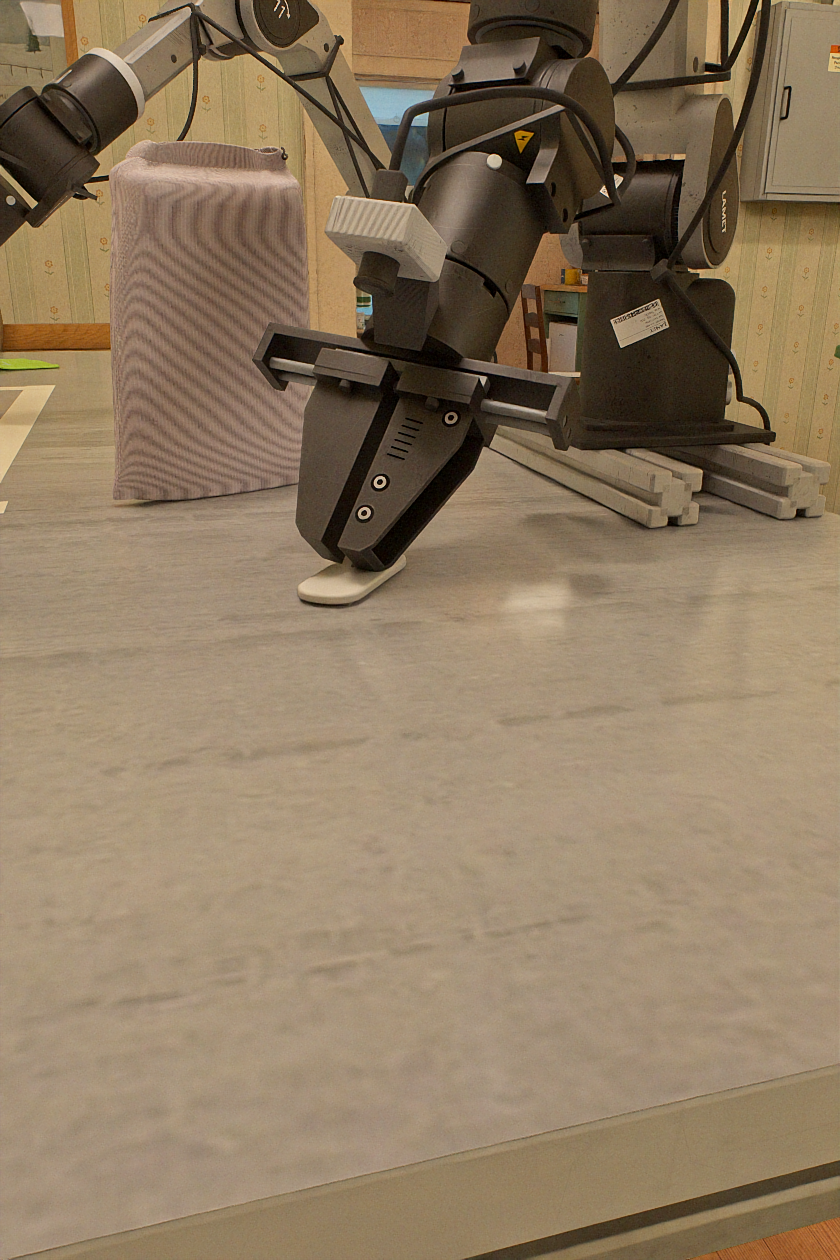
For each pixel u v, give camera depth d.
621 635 0.378
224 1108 0.165
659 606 0.410
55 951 0.202
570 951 0.204
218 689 0.326
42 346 2.399
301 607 0.405
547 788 0.267
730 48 2.646
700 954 0.203
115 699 0.318
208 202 0.529
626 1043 0.180
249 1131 0.161
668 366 0.606
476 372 0.424
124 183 0.512
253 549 0.485
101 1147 0.158
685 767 0.279
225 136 2.392
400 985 0.194
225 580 0.438
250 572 0.449
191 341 0.554
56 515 0.546
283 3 0.871
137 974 0.196
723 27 0.523
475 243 0.429
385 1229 0.159
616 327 0.602
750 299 2.902
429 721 0.305
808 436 3.111
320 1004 0.188
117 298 0.529
